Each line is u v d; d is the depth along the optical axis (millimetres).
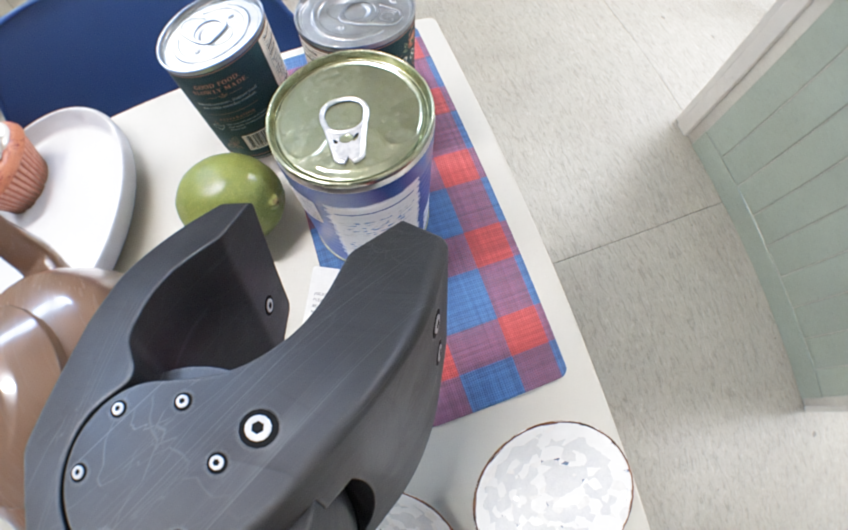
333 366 83
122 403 73
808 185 826
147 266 105
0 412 91
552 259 1062
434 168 289
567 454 222
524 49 1279
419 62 318
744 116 962
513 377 250
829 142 729
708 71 1332
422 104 175
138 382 81
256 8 206
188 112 296
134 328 89
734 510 873
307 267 264
